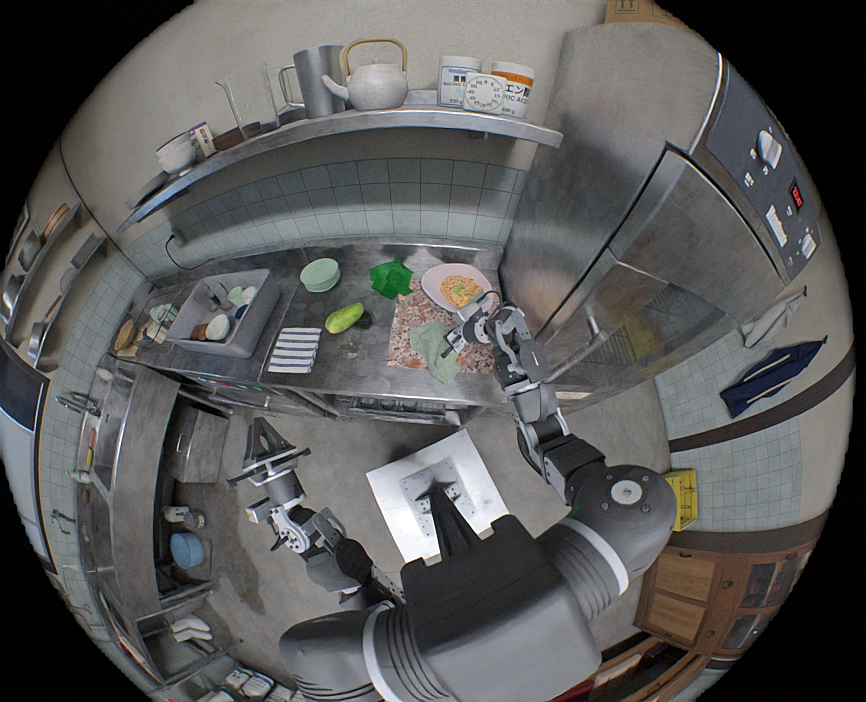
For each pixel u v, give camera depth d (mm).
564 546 124
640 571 95
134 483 458
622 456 1201
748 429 483
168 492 933
